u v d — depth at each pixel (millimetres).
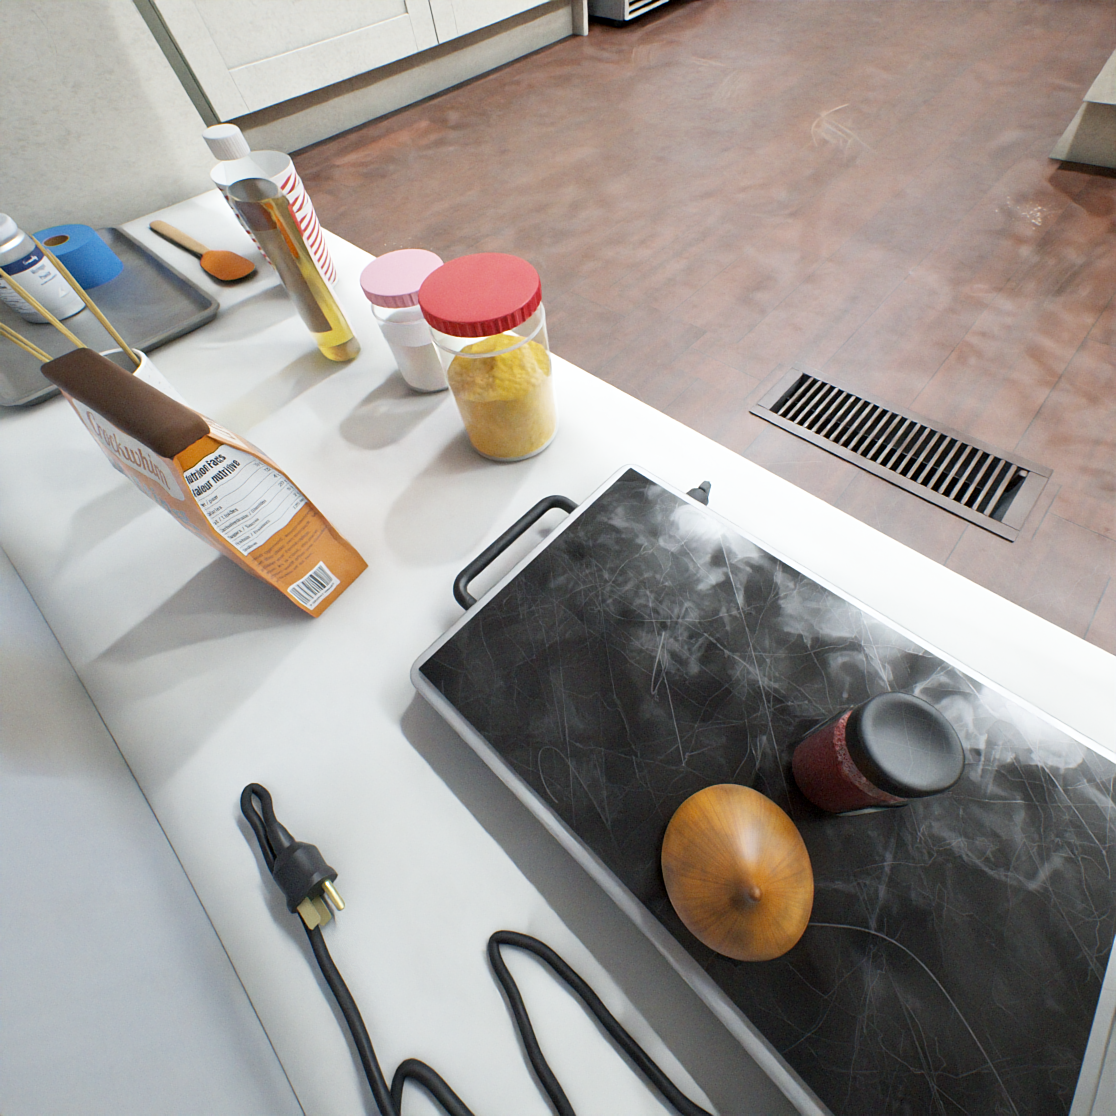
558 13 1588
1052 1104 234
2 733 310
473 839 332
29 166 746
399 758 362
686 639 357
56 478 534
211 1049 258
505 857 326
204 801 355
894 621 361
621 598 378
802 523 451
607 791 308
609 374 751
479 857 327
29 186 755
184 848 341
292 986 299
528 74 1480
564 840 298
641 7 1758
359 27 1192
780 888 226
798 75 1344
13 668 363
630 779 310
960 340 747
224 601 442
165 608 441
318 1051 284
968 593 406
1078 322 750
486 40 1470
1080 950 260
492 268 414
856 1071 241
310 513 377
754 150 1130
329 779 358
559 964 291
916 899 272
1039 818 289
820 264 875
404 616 424
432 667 357
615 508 423
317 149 1268
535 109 1336
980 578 539
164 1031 247
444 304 390
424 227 1028
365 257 748
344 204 1102
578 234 979
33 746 319
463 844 331
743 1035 251
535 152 1194
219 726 383
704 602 372
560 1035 280
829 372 726
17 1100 187
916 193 982
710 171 1089
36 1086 195
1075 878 275
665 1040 277
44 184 763
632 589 381
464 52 1442
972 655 379
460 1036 283
